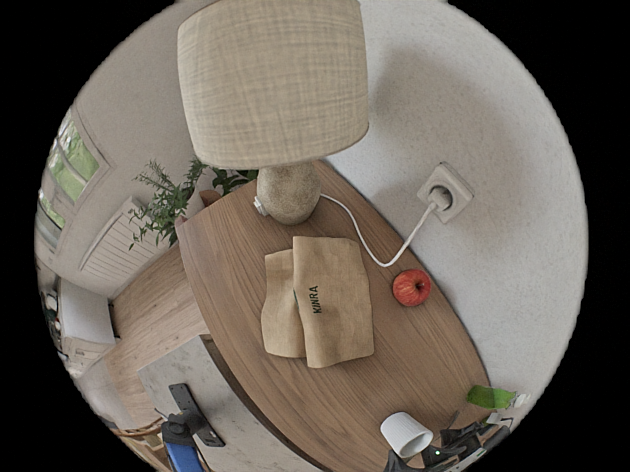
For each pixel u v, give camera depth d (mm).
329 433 196
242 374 253
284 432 196
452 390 208
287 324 276
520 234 118
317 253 322
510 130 71
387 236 378
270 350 265
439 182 194
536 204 77
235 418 208
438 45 65
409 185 292
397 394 230
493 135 100
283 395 239
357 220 395
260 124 110
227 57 59
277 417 214
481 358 238
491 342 204
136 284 1128
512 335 142
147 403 575
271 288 329
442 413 181
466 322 282
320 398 237
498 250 166
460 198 174
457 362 241
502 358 162
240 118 103
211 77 71
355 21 51
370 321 297
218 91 82
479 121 106
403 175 291
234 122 106
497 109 70
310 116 113
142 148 564
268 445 178
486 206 164
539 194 67
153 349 889
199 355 268
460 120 131
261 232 381
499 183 127
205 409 207
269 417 213
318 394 241
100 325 618
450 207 198
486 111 87
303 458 162
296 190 284
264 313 295
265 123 110
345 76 94
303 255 313
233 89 82
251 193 429
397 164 288
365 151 341
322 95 101
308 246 320
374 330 294
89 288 642
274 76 79
